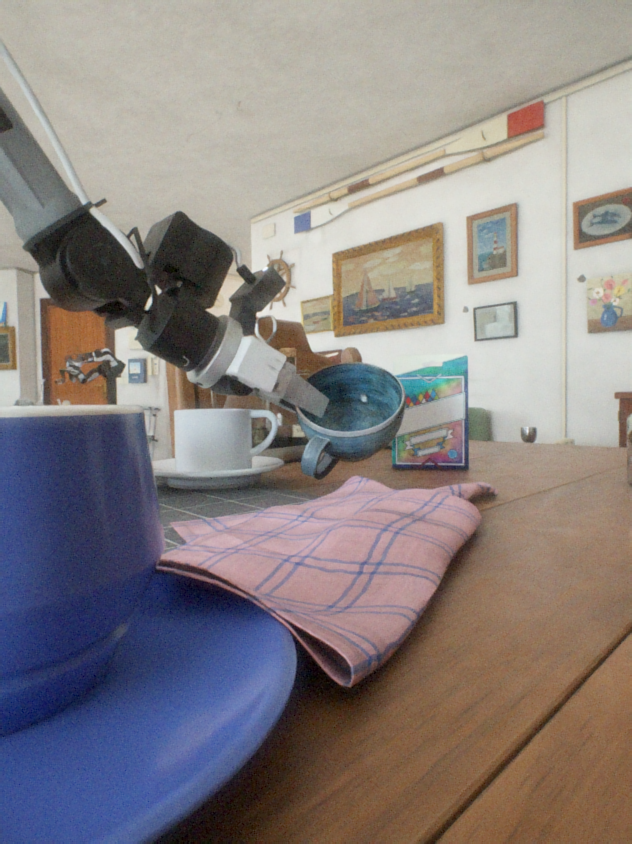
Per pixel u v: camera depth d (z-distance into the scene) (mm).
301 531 326
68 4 2122
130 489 129
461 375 651
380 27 2277
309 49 2413
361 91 2746
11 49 2387
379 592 225
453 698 156
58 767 108
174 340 449
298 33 2307
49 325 6363
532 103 2835
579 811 113
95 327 6221
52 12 2165
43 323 6366
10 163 365
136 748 114
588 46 2417
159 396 6052
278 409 987
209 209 4398
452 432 656
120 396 6171
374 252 3635
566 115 2726
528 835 107
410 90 2743
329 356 3928
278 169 3657
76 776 105
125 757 111
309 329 4137
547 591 242
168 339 447
